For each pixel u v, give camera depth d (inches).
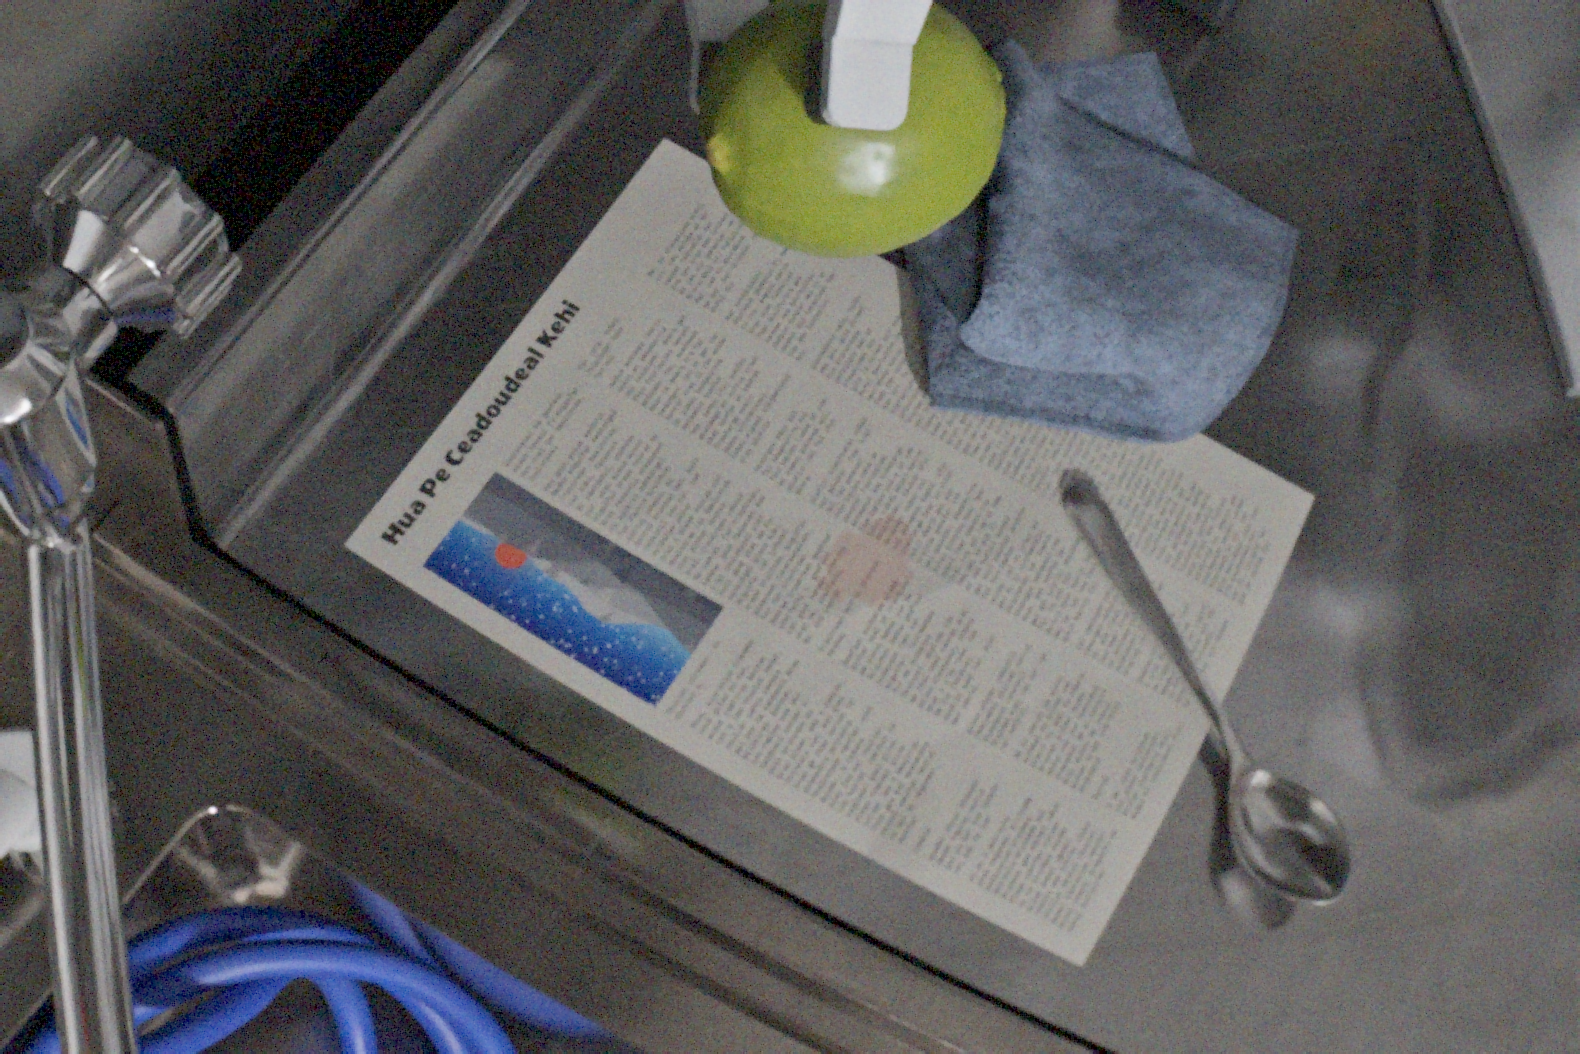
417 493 25.51
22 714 23.28
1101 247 26.97
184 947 22.48
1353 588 24.58
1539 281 27.66
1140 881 21.86
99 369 24.94
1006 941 21.40
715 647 24.17
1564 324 26.92
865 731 23.39
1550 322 27.20
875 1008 20.36
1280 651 23.99
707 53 18.08
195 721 23.41
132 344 25.51
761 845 22.37
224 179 25.68
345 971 22.75
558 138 29.33
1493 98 29.91
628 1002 21.12
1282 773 22.76
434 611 24.41
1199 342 26.03
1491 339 27.27
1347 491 25.63
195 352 22.53
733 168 16.48
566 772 23.17
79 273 15.71
